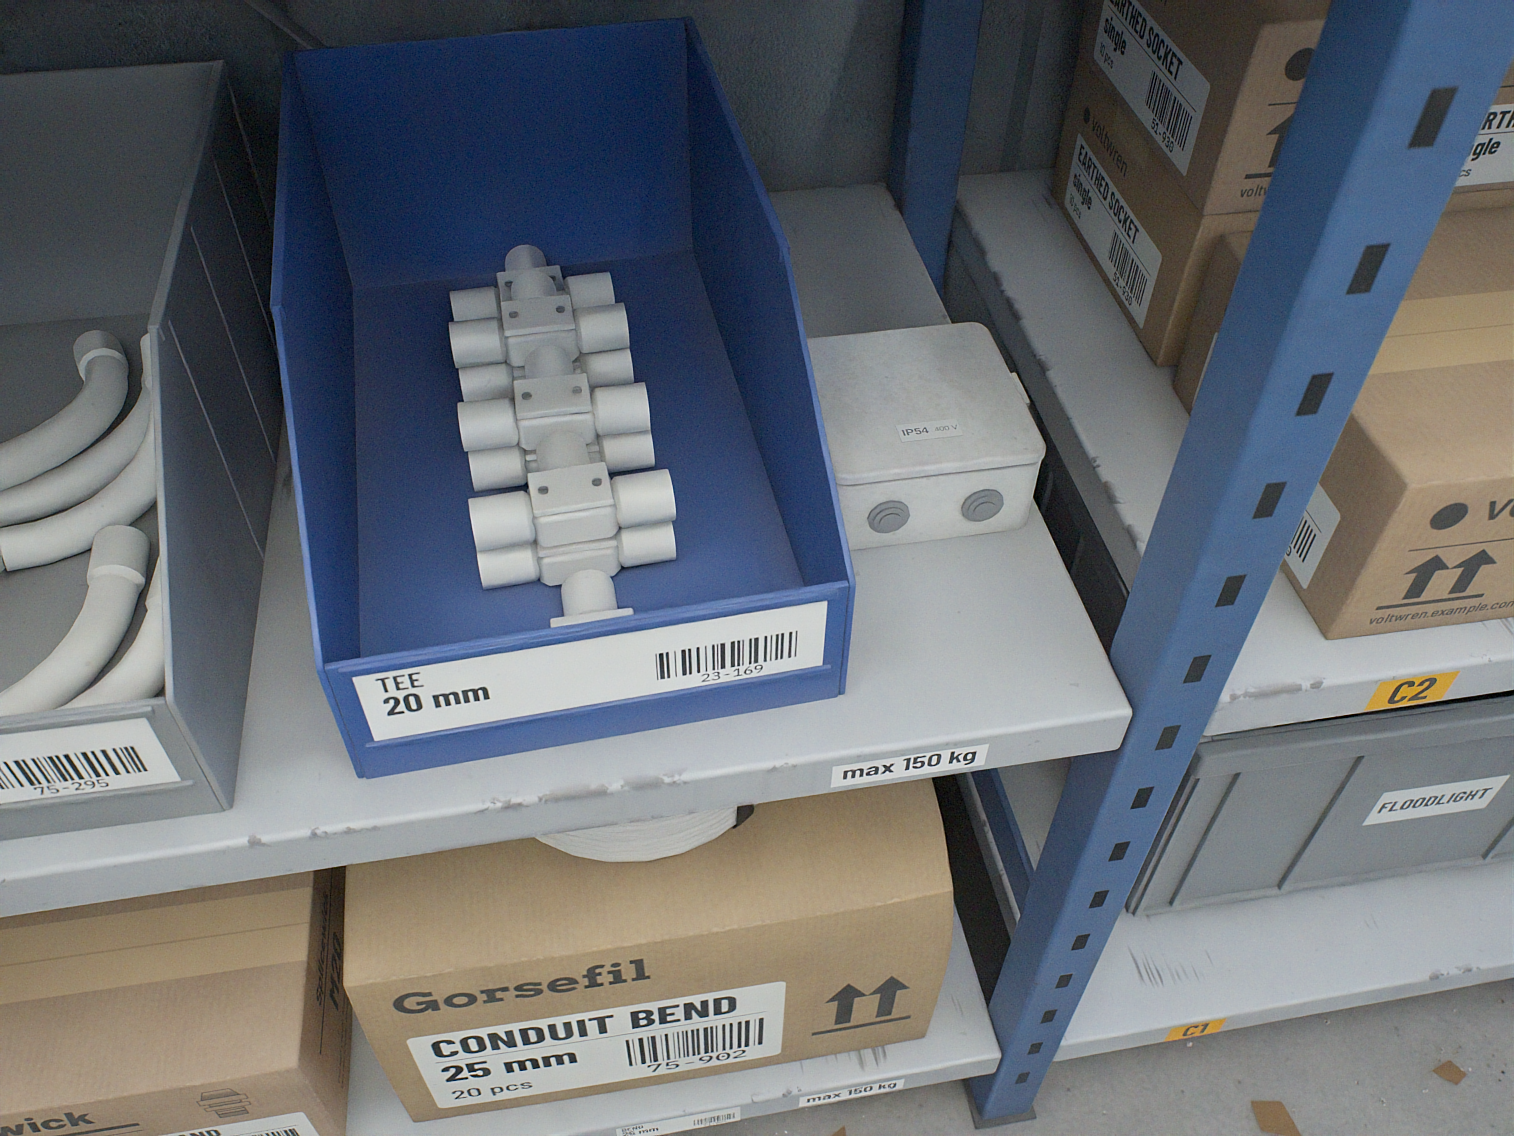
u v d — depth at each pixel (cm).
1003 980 82.5
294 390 51.1
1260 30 58.4
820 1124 93.1
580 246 77.2
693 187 75.0
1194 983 88.1
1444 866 92.6
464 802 52.9
